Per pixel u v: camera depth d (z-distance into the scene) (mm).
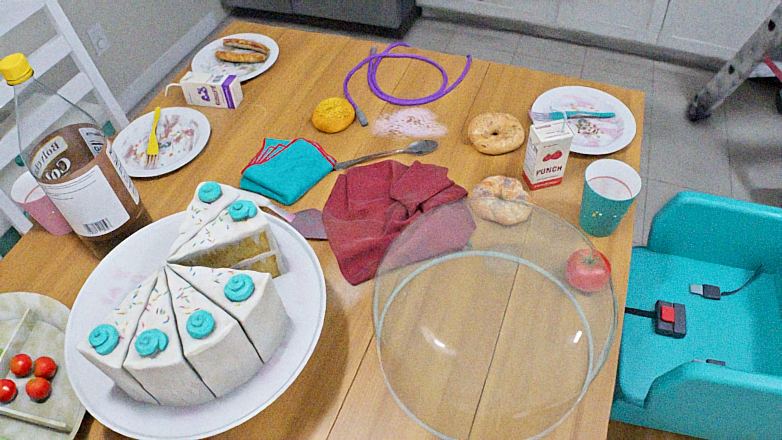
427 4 2414
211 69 1073
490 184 791
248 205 545
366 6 2310
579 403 599
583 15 2184
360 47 1095
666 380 700
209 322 459
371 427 597
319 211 802
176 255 524
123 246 651
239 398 521
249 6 2540
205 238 535
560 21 2236
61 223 788
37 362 630
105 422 503
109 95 1345
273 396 516
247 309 482
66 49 1214
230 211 545
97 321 585
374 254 747
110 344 452
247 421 607
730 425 728
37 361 632
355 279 720
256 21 2645
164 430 501
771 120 1994
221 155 905
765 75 1719
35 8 1118
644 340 849
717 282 910
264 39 1112
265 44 1102
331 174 861
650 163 1870
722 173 1821
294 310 584
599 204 694
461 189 813
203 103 991
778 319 851
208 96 981
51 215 766
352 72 1029
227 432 599
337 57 1076
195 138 936
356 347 663
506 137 853
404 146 894
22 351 671
